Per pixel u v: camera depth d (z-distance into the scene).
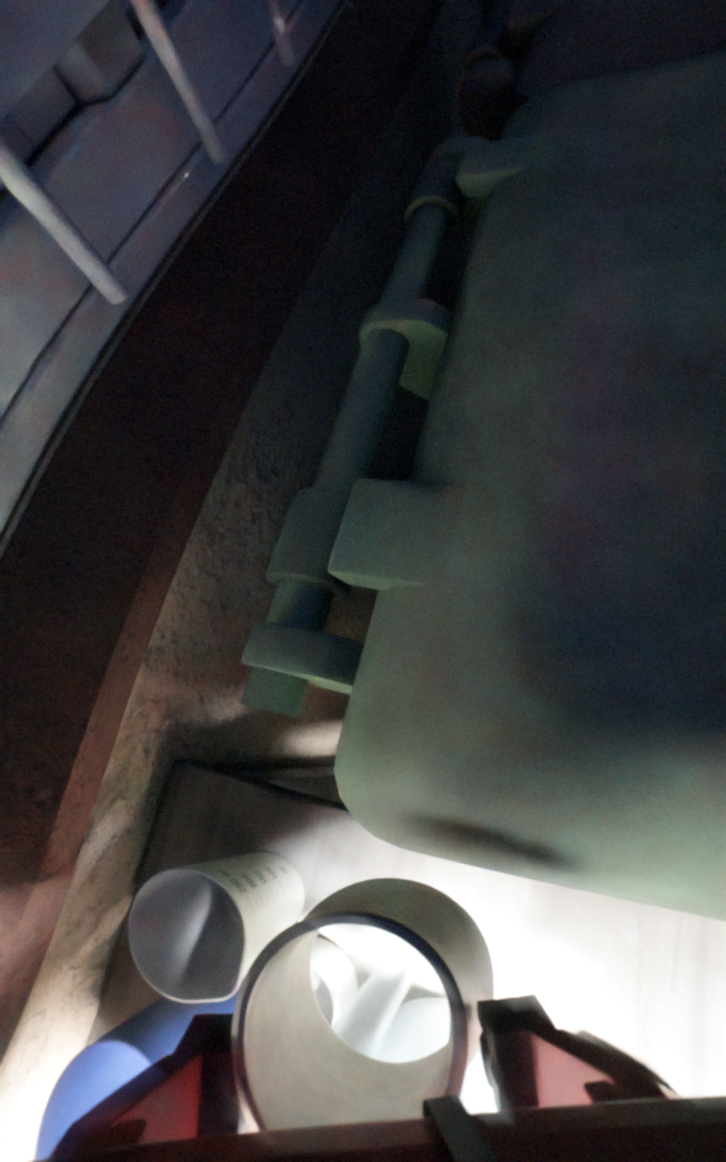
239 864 0.280
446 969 0.096
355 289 0.563
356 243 0.544
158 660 0.355
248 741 0.492
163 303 0.290
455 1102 0.070
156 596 0.267
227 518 0.411
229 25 0.301
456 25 0.757
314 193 0.357
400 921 0.107
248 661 0.226
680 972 0.251
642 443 0.196
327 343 0.523
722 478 0.183
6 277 0.206
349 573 0.212
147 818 0.358
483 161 0.311
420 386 0.339
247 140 0.338
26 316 0.219
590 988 0.258
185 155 0.287
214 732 0.434
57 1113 0.224
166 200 0.283
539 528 0.190
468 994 0.111
